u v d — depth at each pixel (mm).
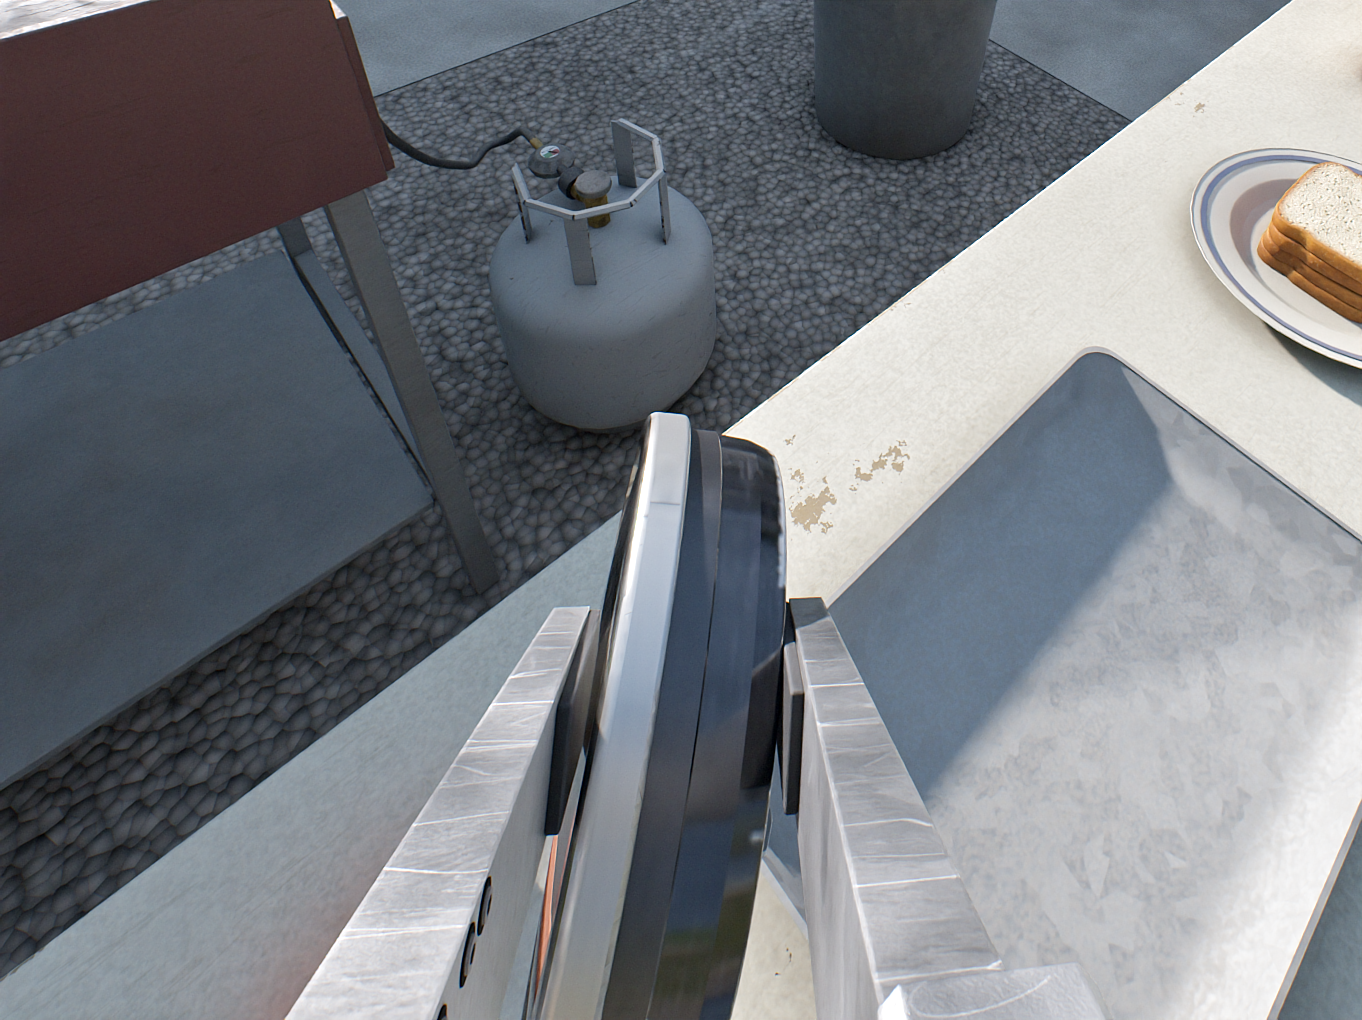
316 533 1008
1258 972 379
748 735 133
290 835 406
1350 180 764
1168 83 2271
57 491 1020
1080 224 772
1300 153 849
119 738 1018
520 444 1346
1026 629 499
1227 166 825
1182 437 586
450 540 1225
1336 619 518
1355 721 467
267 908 386
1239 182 813
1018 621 502
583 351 1189
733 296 1607
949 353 652
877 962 75
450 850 88
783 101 2078
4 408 1094
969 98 1951
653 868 123
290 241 1320
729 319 1565
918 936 78
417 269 1594
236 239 698
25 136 570
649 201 1324
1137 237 765
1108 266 735
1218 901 411
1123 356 663
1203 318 699
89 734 1019
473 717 448
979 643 492
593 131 1936
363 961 74
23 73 554
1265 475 555
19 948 878
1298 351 680
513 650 474
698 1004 123
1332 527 532
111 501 1016
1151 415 599
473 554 1124
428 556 1206
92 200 614
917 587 508
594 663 149
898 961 75
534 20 2256
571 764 128
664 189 1227
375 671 1093
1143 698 476
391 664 1101
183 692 1059
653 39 2235
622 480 1315
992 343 662
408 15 2225
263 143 679
